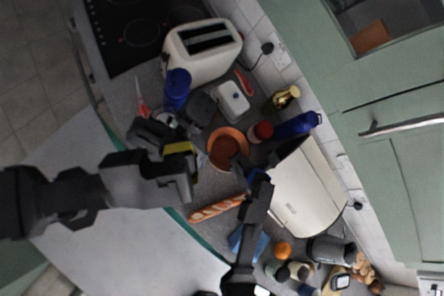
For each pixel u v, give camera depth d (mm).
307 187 670
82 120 264
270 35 564
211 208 525
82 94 534
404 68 202
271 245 702
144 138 206
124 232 360
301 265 676
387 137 283
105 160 111
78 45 418
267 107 694
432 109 214
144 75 391
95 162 308
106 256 285
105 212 318
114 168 112
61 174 197
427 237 386
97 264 250
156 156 220
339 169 850
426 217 350
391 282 1450
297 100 720
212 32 452
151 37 385
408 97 224
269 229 708
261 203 418
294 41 275
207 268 560
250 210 395
